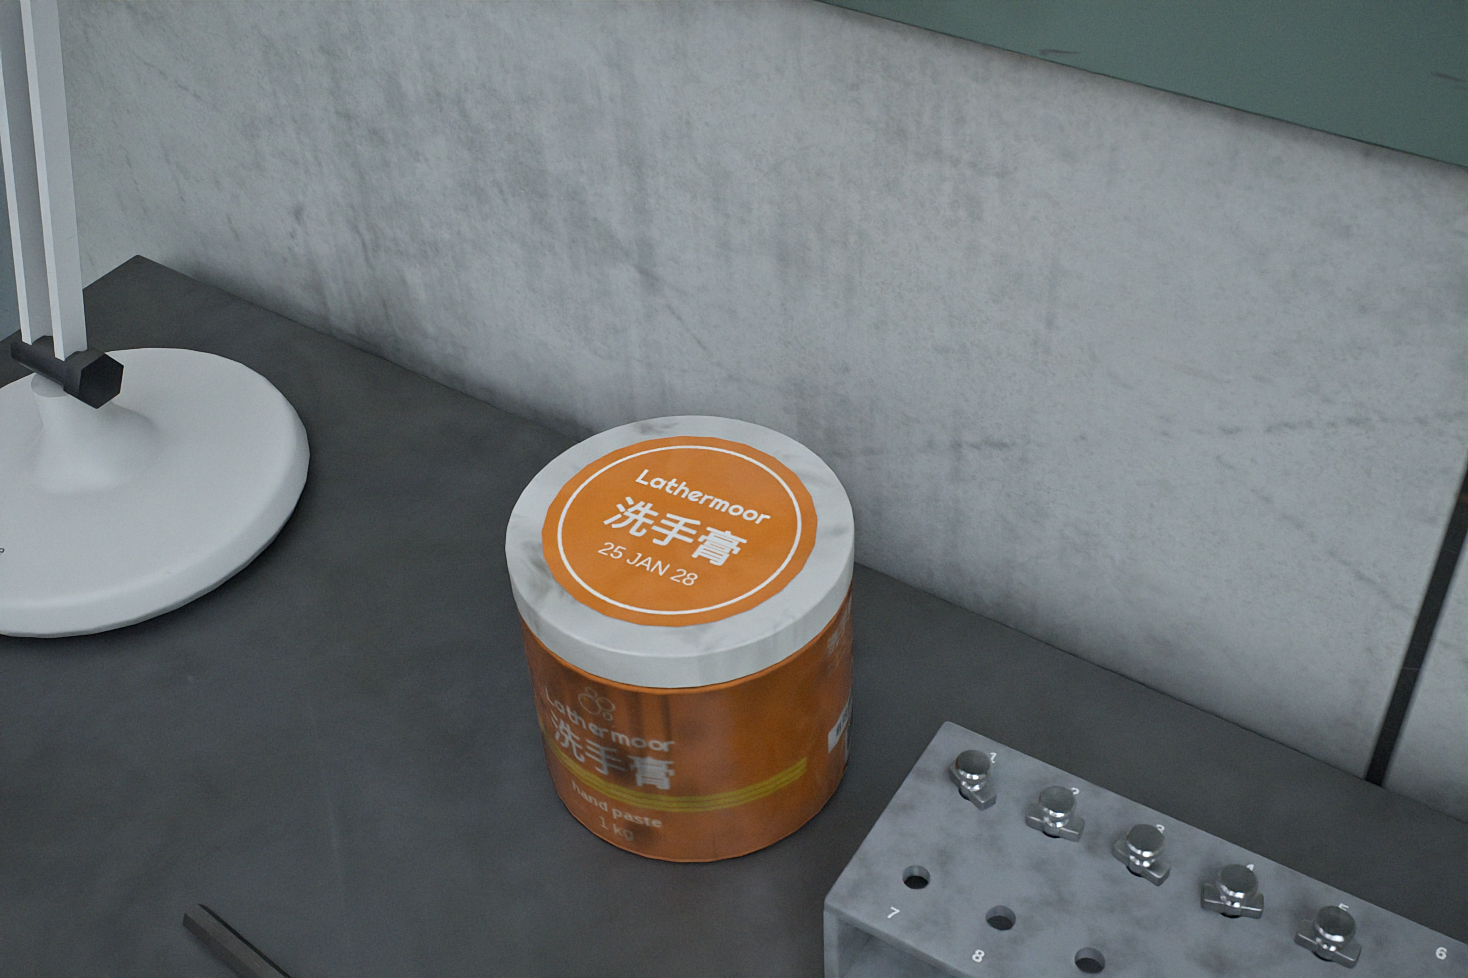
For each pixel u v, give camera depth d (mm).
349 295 899
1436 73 475
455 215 804
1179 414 623
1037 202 603
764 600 571
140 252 1002
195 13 828
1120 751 665
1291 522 623
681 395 786
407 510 789
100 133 947
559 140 730
